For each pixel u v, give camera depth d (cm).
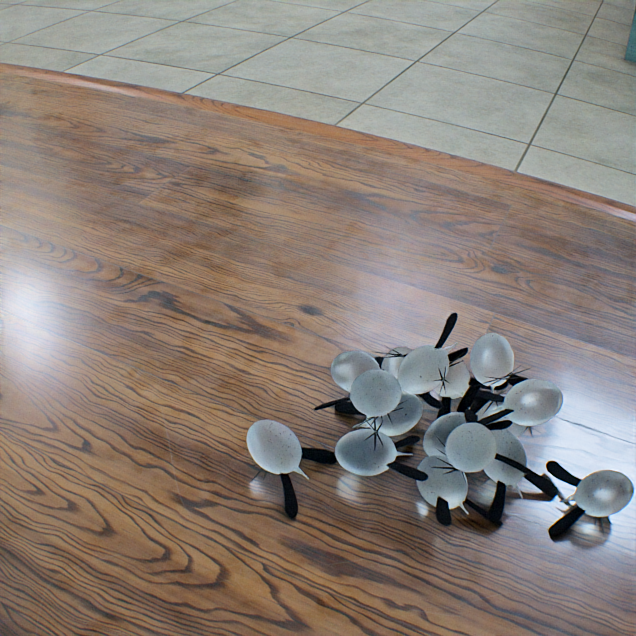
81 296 73.1
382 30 160.8
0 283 74.3
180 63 134.6
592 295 78.1
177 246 81.5
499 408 55.9
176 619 45.3
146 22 160.1
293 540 51.2
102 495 53.2
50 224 84.4
